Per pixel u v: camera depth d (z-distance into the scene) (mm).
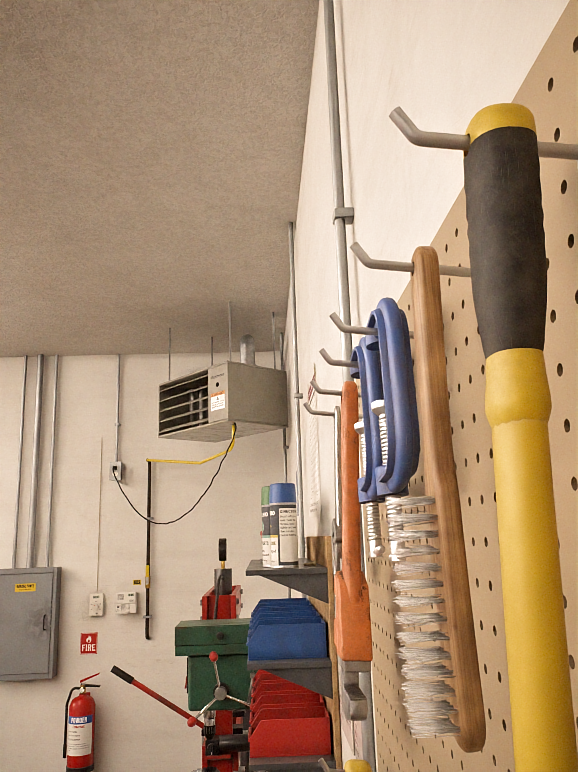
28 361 4447
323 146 1553
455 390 468
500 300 245
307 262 2127
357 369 643
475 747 330
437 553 352
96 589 4141
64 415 4375
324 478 1725
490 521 403
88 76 1803
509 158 253
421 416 379
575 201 287
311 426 2086
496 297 246
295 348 2552
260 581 4182
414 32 663
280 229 2729
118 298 3443
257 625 1660
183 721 3993
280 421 3555
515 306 242
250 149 2162
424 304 380
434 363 373
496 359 246
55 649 4009
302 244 2338
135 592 4116
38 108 1929
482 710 330
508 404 237
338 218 1097
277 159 2224
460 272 394
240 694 2539
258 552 4221
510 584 231
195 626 2562
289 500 1609
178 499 4278
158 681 4037
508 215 248
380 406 526
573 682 300
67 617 4101
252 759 1492
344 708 672
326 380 1612
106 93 1873
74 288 3290
